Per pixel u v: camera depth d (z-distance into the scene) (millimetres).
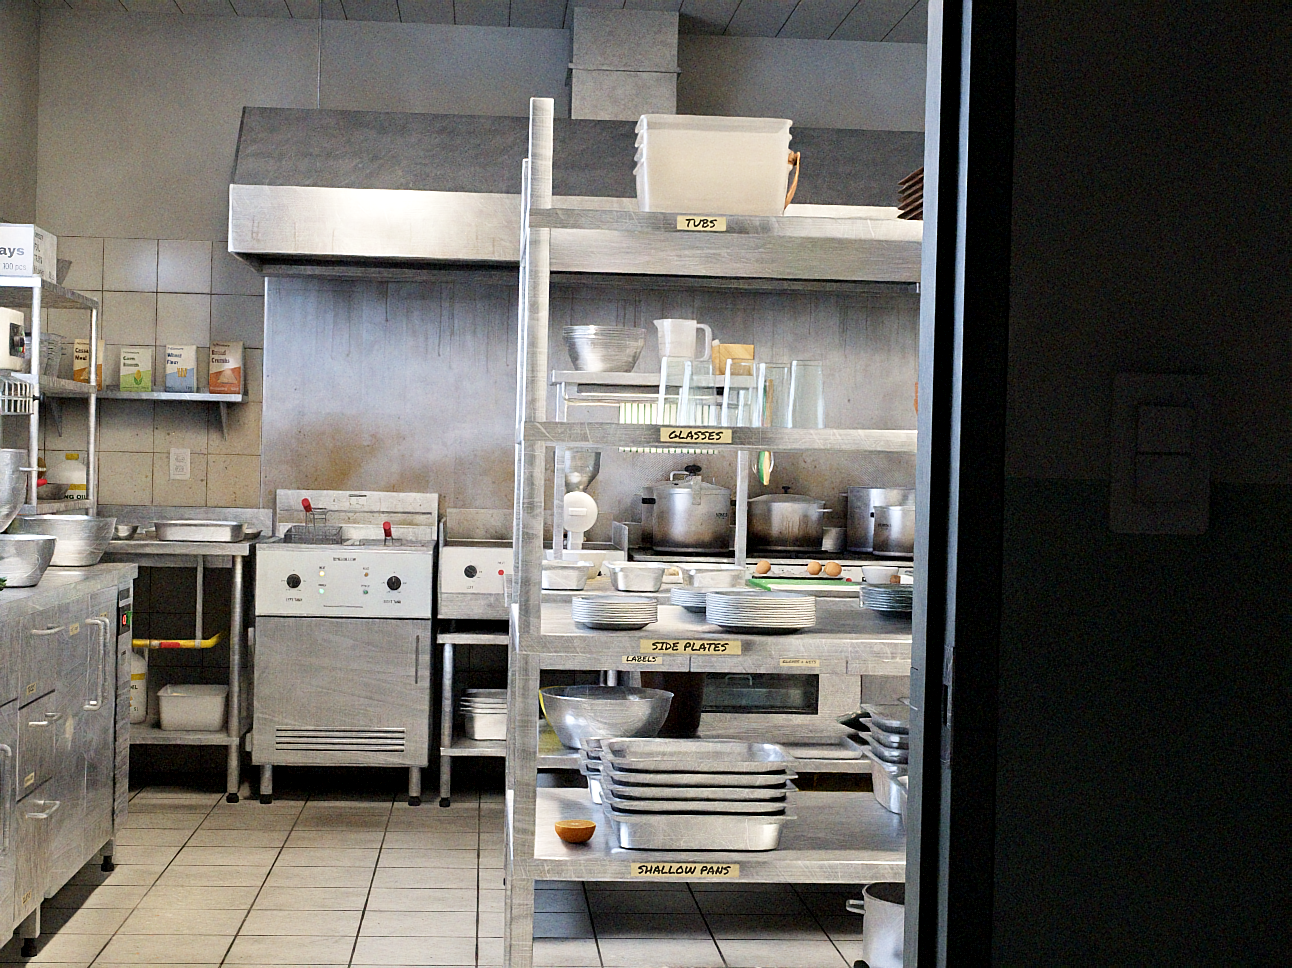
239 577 7263
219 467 7925
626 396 8031
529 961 3477
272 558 7189
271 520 7918
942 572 1583
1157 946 1557
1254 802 1561
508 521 7934
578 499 5870
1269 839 1562
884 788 4038
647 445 3611
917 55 8100
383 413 7964
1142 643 1553
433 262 7824
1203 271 1553
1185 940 1559
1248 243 1555
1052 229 1544
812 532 7745
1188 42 1550
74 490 7605
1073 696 1550
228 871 6078
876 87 8090
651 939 5343
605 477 8029
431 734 7694
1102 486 1550
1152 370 1551
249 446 7931
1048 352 1545
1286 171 1557
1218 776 1559
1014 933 1549
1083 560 1549
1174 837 1557
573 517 5868
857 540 7787
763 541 7738
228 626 7935
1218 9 1552
